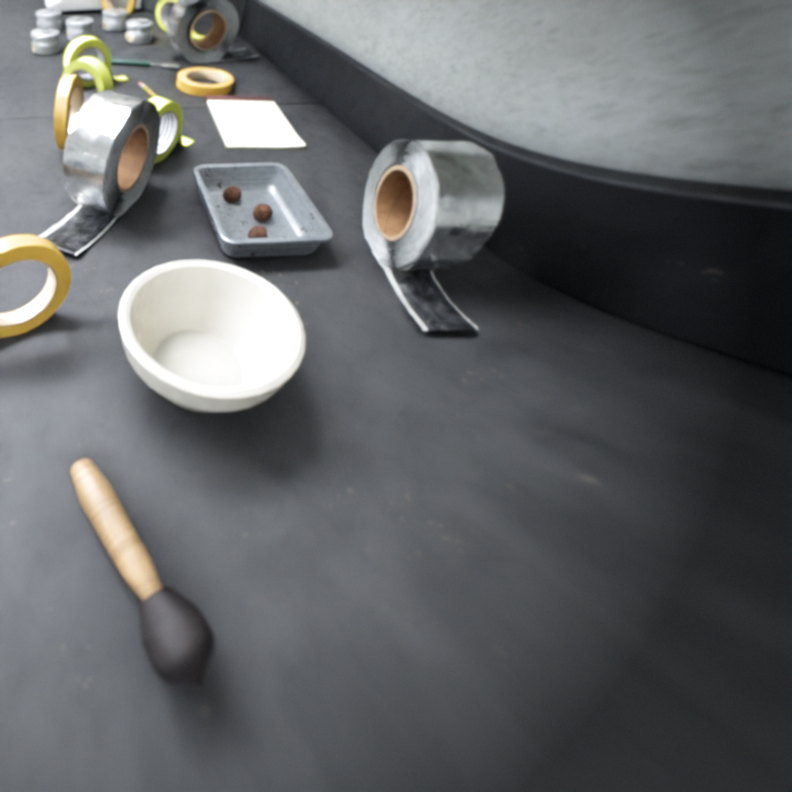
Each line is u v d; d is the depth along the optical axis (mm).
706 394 426
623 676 301
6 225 602
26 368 439
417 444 376
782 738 303
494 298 498
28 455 377
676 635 317
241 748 257
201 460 373
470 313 482
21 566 317
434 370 429
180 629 254
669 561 340
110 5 1308
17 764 253
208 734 259
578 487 361
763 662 319
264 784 253
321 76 859
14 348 457
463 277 523
